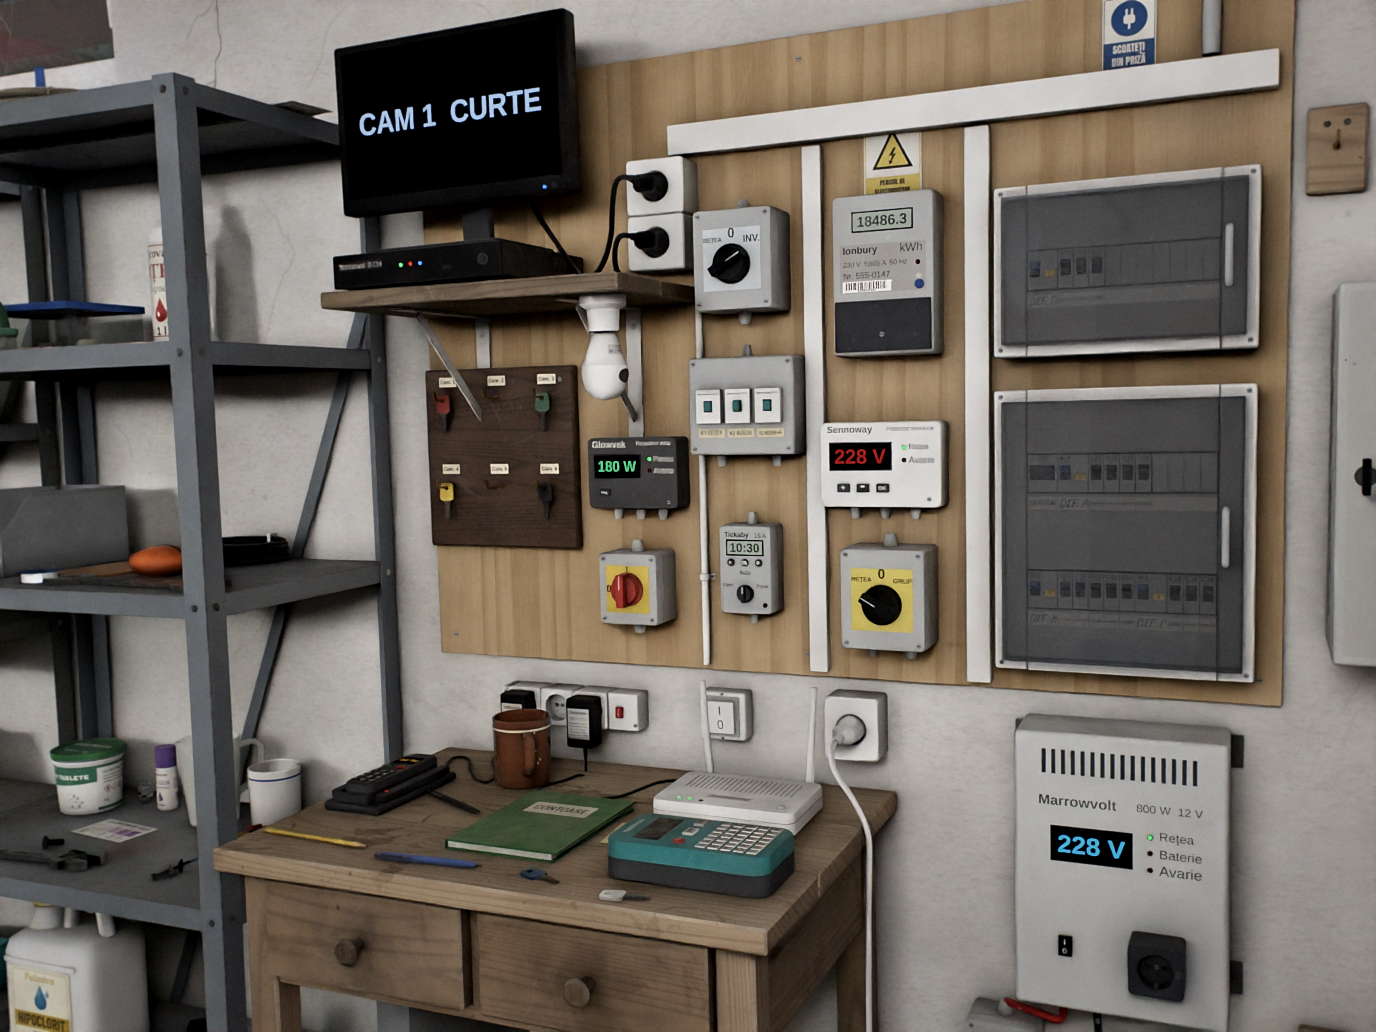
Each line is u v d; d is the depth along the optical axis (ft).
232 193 6.936
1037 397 5.083
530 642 6.385
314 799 7.077
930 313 5.251
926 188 5.407
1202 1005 4.972
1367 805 4.979
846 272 5.391
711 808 5.226
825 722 5.663
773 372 5.559
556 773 6.113
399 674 6.750
